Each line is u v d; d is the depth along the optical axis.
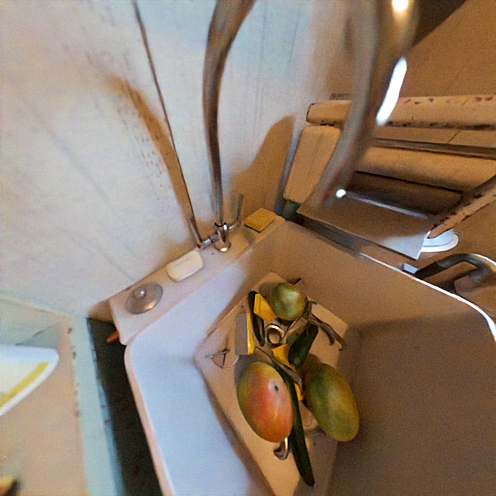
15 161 0.125
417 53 0.571
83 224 0.182
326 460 0.305
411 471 0.210
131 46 0.137
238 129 0.275
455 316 0.288
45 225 0.158
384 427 0.271
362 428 0.300
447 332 0.287
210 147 0.195
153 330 0.241
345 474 0.273
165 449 0.149
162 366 0.253
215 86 0.148
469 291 0.714
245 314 0.471
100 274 0.231
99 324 0.268
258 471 0.291
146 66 0.150
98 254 0.213
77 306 0.232
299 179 0.428
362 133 0.087
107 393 0.191
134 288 0.275
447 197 0.270
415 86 0.610
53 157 0.138
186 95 0.188
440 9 0.503
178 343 0.339
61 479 0.121
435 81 0.575
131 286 0.278
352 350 0.454
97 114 0.144
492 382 0.203
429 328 0.320
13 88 0.109
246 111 0.266
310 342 0.421
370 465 0.252
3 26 0.096
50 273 0.184
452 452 0.192
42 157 0.134
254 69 0.235
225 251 0.357
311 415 0.351
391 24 0.064
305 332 0.448
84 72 0.126
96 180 0.169
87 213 0.179
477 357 0.231
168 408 0.194
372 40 0.069
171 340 0.306
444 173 0.256
